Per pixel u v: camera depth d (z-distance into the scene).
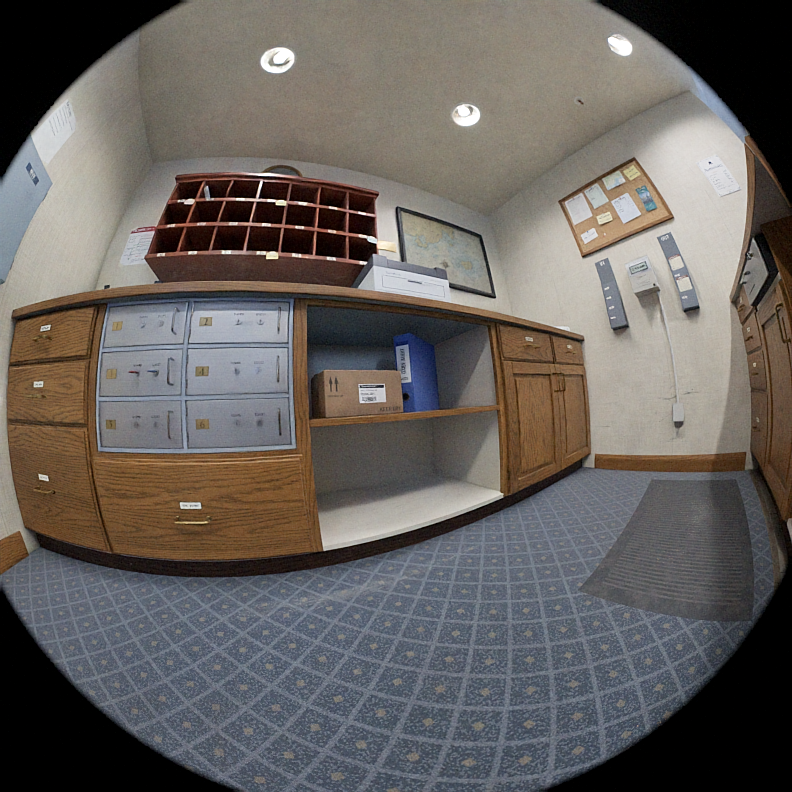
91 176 0.366
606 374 1.286
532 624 0.350
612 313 1.174
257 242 1.076
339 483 1.235
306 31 0.349
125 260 0.839
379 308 0.833
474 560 0.684
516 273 1.909
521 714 0.126
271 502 0.604
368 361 1.384
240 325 0.646
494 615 0.416
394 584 0.604
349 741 0.112
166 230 0.776
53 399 0.321
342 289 0.743
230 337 0.631
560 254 1.499
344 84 0.773
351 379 0.856
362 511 0.943
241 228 0.943
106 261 0.775
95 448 0.403
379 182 1.607
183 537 0.478
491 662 0.274
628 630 0.200
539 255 1.671
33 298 0.288
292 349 0.705
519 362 1.076
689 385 0.772
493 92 0.786
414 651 0.341
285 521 0.611
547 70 0.495
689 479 0.655
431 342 1.397
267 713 0.142
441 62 0.619
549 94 0.677
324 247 1.222
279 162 1.284
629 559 0.419
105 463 0.403
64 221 0.333
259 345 0.665
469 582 0.572
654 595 0.242
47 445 0.288
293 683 0.233
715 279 0.530
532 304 1.801
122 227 0.810
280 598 0.513
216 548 0.514
